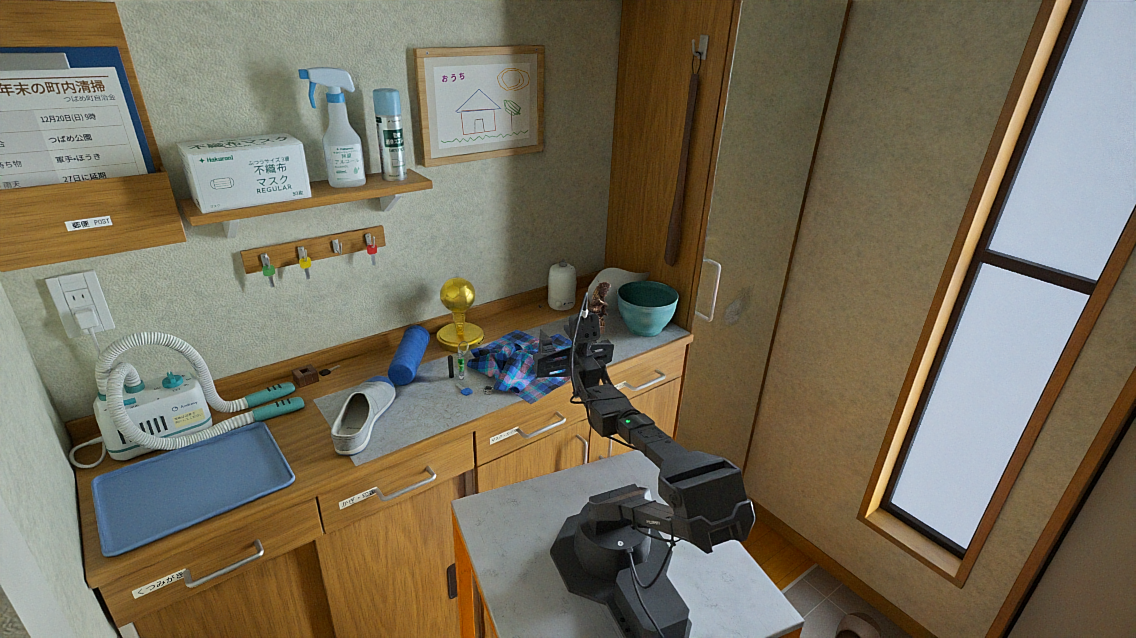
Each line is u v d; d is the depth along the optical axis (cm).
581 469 130.8
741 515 77.0
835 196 173.3
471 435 134.4
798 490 212.2
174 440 118.2
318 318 143.3
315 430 126.9
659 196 164.6
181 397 118.6
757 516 230.4
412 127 138.5
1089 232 138.9
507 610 101.2
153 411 116.0
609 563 103.6
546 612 101.1
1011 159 144.6
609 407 96.4
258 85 117.5
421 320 160.5
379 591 139.5
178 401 118.2
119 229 109.0
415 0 128.3
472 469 141.7
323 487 114.4
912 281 162.6
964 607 175.6
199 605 115.0
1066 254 143.2
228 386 135.9
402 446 123.3
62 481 102.6
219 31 110.7
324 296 142.0
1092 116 133.5
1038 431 147.5
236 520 106.3
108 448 114.9
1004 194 147.5
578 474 129.4
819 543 211.1
